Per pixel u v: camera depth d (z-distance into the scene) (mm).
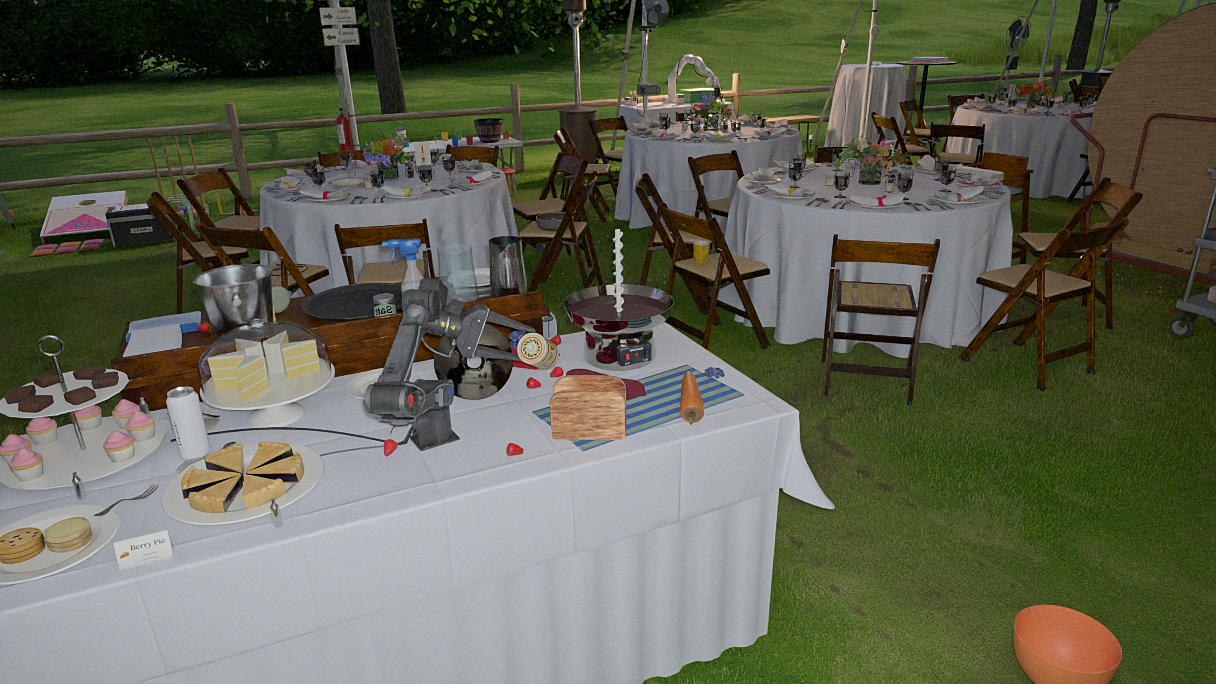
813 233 4159
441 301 1843
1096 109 5288
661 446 1870
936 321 4264
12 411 1699
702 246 4203
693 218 3944
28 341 4678
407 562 1685
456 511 1693
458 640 1838
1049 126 7461
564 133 7226
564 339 2498
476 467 1791
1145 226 5129
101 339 4684
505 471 1772
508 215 5149
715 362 2307
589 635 1999
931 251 3436
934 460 3227
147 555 1491
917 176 4860
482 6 31866
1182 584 2504
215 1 28343
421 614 1777
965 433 3428
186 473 1697
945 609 2415
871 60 9503
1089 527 2789
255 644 1603
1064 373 3971
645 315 2268
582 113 9168
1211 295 4283
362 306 2577
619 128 7995
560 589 1924
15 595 1417
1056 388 3816
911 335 4132
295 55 29589
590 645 2013
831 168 5172
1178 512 2861
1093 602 2437
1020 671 2189
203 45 27419
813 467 3196
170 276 5846
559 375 2220
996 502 2914
